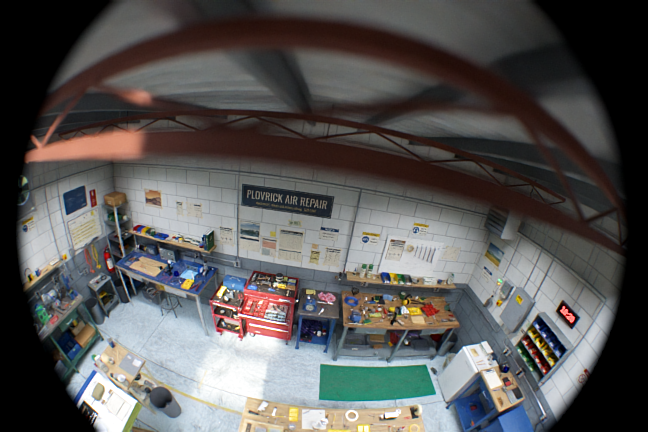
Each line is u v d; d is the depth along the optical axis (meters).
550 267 1.548
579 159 0.215
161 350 2.298
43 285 1.091
